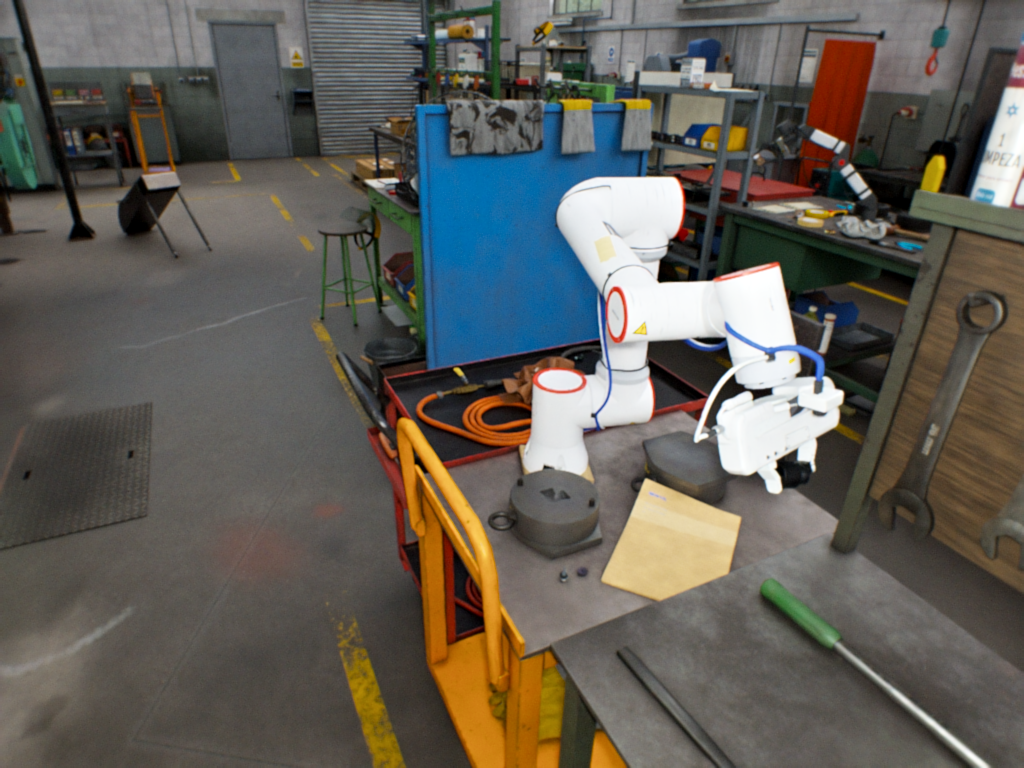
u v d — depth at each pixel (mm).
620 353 1326
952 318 889
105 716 1730
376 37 11018
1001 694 873
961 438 908
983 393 869
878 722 834
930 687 883
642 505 1333
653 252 1210
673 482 1350
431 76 4015
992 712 848
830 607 1014
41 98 5579
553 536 1209
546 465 1400
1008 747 803
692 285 875
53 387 3425
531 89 6025
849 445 3061
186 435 3023
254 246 6001
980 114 4465
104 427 3060
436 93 3963
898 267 2895
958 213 747
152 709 1754
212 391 3421
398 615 2077
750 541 1264
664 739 810
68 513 2484
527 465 1436
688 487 1340
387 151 11858
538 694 1076
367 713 1762
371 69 11188
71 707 1751
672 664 913
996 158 734
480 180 2153
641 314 842
